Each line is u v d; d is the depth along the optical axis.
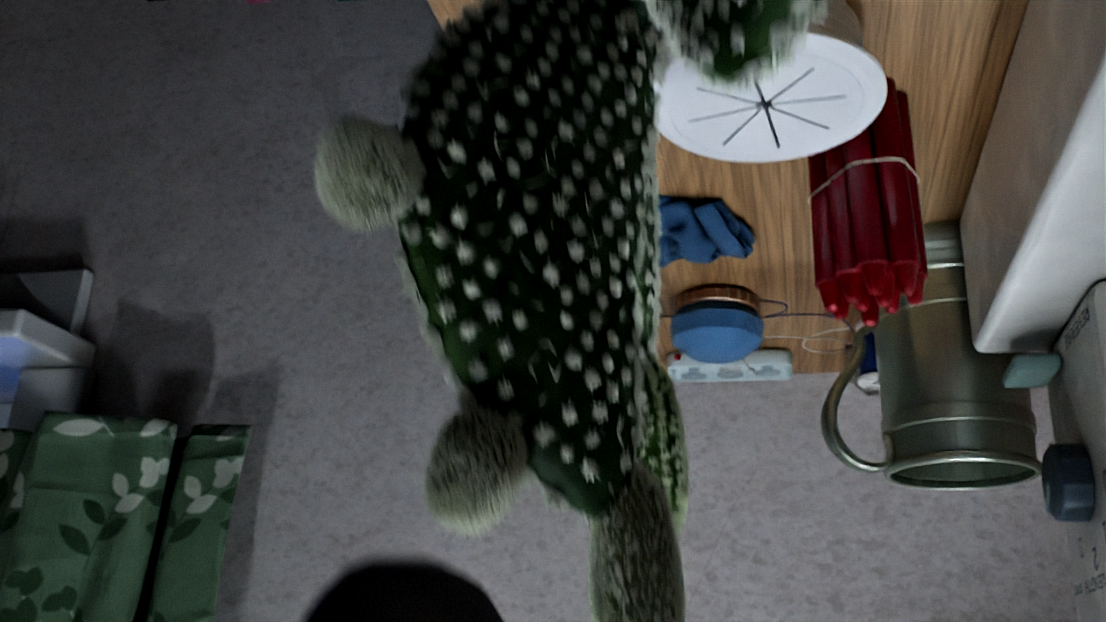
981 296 0.496
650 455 0.192
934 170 0.516
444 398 0.939
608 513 0.141
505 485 0.131
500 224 0.142
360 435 0.944
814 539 0.819
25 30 1.248
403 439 0.933
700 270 0.651
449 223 0.140
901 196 0.419
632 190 0.159
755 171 0.526
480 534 0.884
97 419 0.894
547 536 0.870
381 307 0.990
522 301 0.139
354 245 1.023
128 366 1.031
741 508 0.841
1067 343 0.462
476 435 0.132
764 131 0.423
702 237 0.562
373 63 1.105
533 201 0.144
